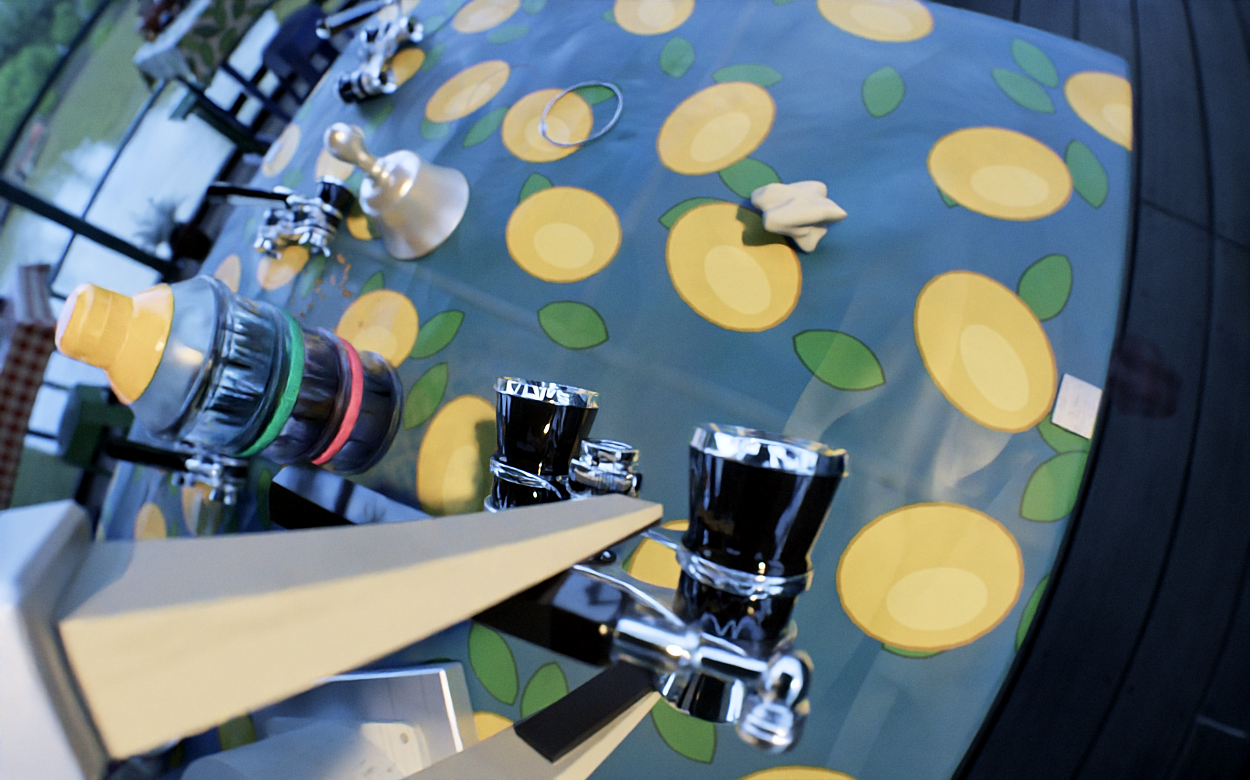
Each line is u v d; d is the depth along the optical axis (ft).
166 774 0.900
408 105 1.238
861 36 0.842
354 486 0.289
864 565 0.608
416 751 0.645
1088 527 2.221
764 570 0.264
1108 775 1.734
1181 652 1.781
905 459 0.627
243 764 0.497
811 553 0.636
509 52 1.160
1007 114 0.701
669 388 0.768
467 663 0.743
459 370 0.908
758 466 0.259
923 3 0.817
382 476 0.900
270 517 0.289
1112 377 2.412
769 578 0.261
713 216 0.829
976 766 2.056
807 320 0.727
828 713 0.565
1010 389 0.600
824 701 0.572
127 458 0.860
